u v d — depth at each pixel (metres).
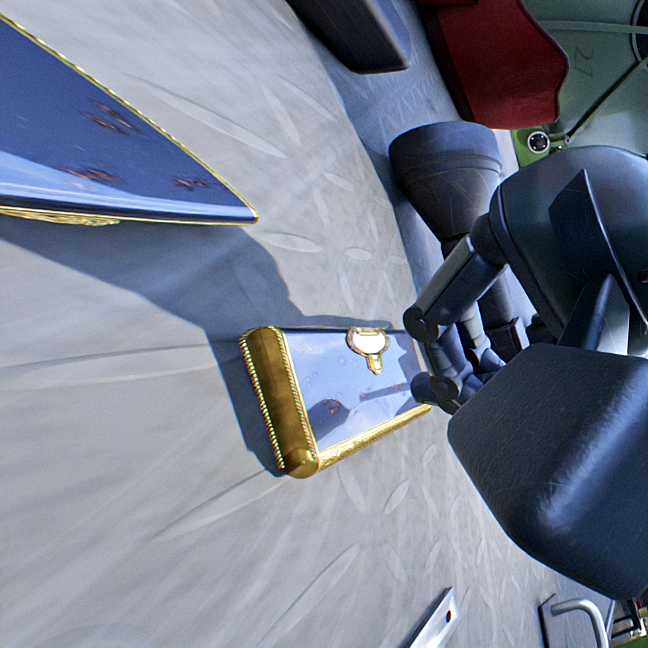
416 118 0.270
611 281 0.064
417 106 0.277
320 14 0.146
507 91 0.433
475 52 0.364
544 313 0.086
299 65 0.135
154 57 0.092
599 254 0.067
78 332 0.065
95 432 0.063
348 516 0.100
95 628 0.062
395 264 0.191
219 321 0.079
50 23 0.082
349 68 0.166
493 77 0.399
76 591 0.061
